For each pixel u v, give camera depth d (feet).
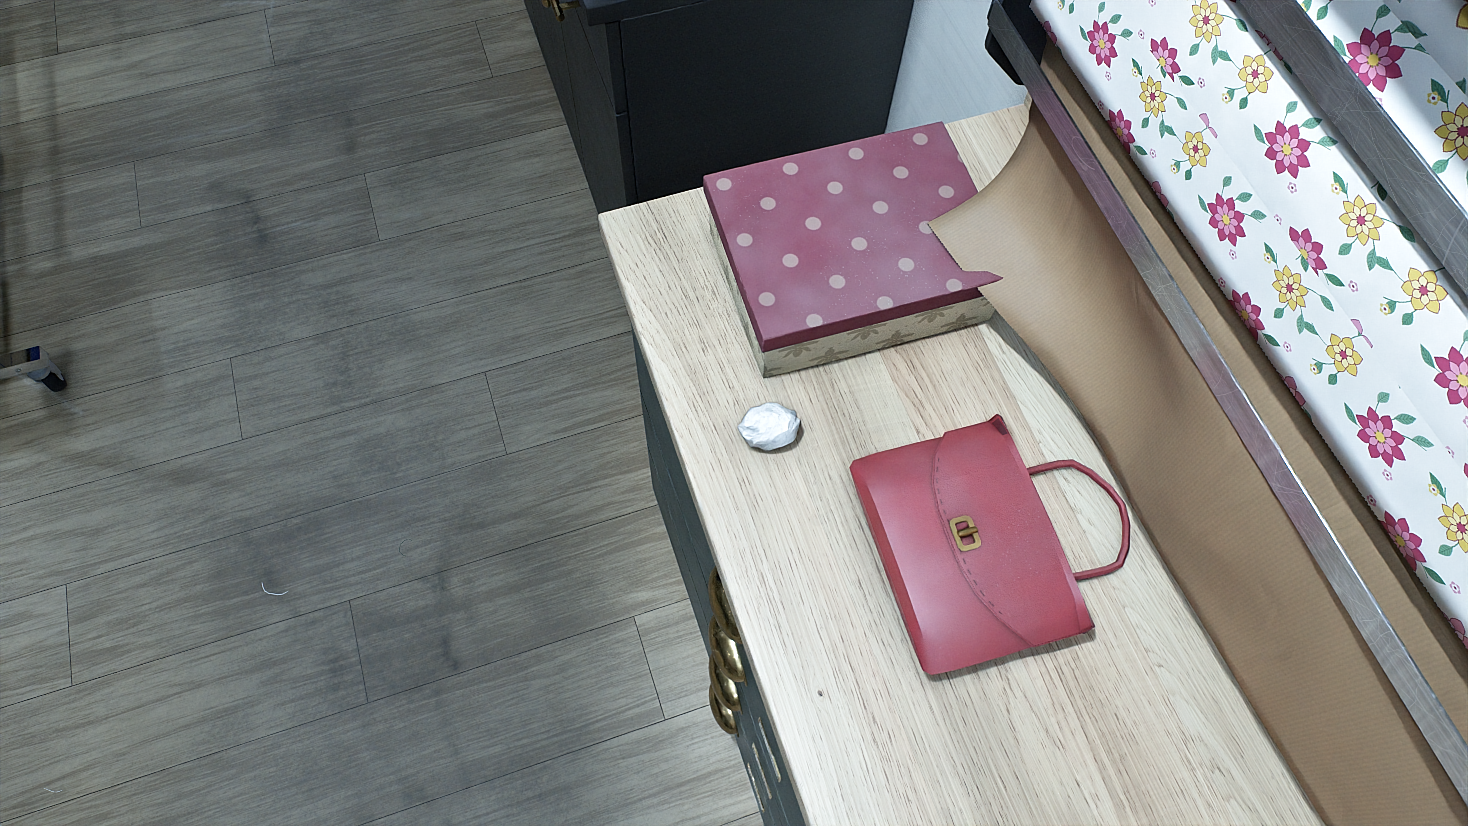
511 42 7.986
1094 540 3.135
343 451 6.424
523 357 6.747
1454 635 2.022
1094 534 3.144
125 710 5.705
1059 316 3.160
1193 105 2.204
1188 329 2.459
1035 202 3.165
